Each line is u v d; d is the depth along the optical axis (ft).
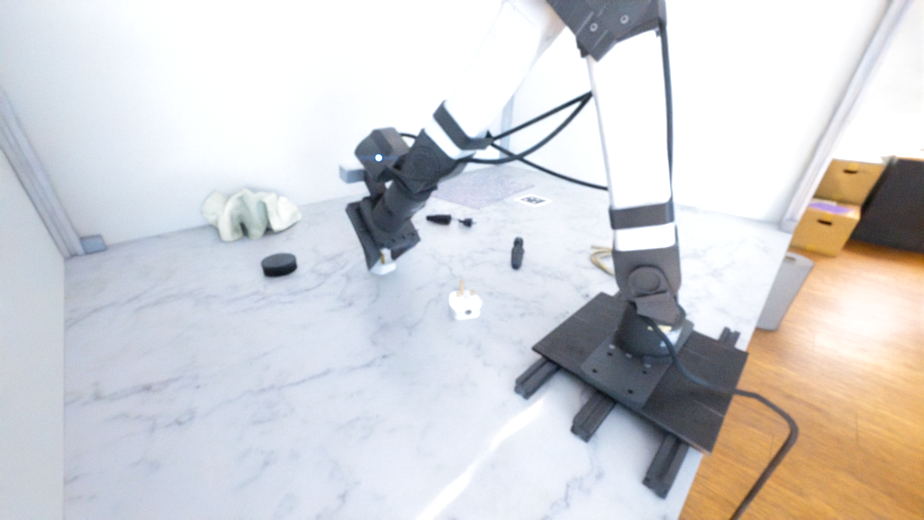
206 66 2.388
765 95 2.892
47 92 1.961
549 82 4.156
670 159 1.235
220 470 1.046
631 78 1.027
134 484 1.005
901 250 9.712
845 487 3.872
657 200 1.127
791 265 5.810
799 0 2.614
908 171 9.176
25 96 1.915
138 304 1.771
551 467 1.081
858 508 3.684
